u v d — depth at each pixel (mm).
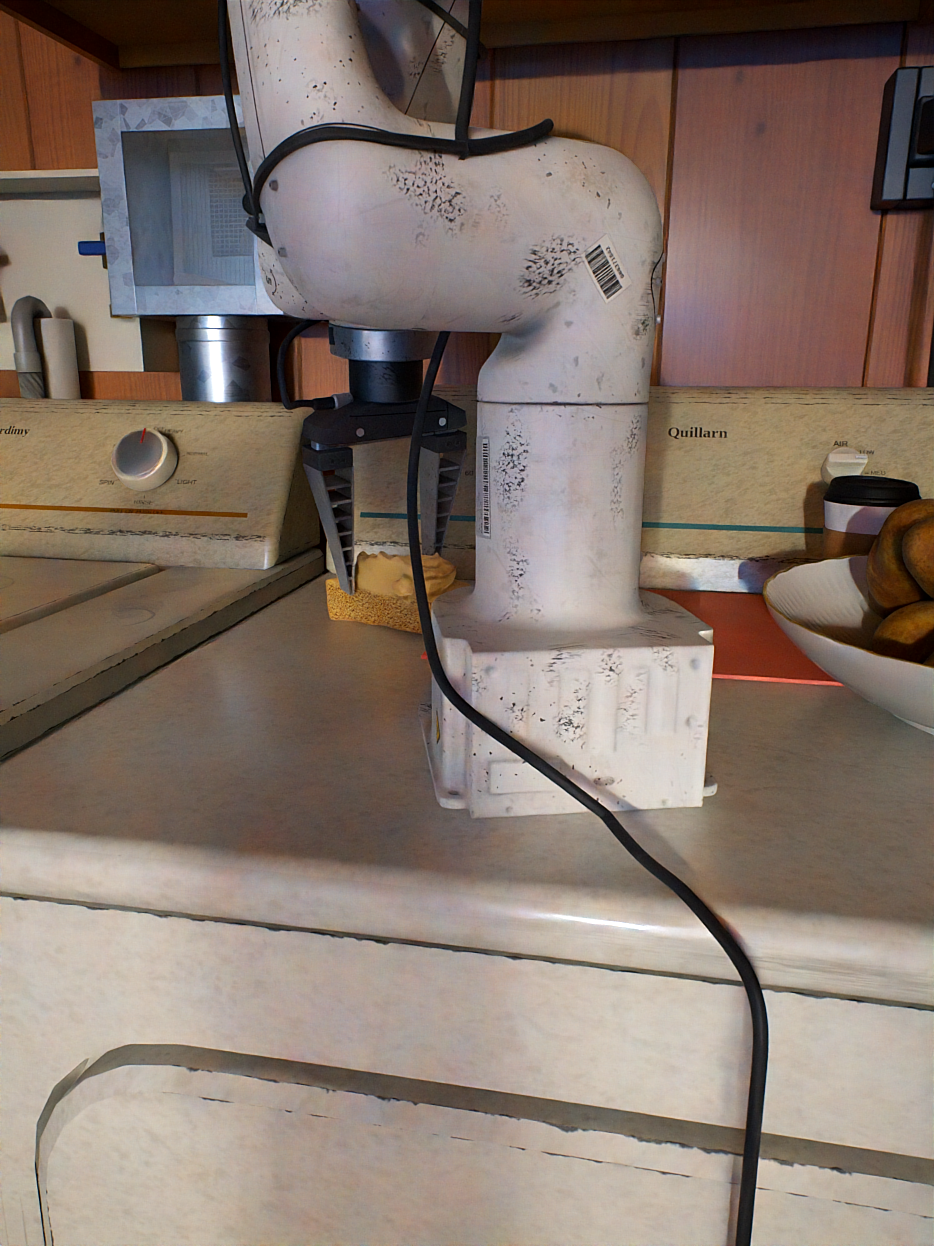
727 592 836
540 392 405
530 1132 374
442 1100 385
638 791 414
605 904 348
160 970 400
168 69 1116
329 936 379
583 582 425
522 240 374
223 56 562
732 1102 363
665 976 355
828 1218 353
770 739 500
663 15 997
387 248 356
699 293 1065
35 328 1151
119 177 1003
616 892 352
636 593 452
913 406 847
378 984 381
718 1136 369
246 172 597
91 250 1119
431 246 361
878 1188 350
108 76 1132
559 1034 370
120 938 400
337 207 349
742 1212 325
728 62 1003
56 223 1183
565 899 351
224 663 624
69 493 970
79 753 476
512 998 370
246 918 378
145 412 993
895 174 953
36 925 407
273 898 370
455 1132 378
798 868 369
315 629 707
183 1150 407
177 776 449
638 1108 371
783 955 334
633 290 400
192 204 1137
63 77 1142
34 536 962
